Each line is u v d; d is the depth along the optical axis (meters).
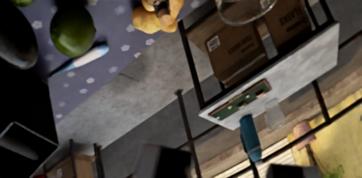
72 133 2.638
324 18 2.514
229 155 5.561
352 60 3.977
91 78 0.551
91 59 0.481
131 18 0.456
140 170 0.069
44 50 0.435
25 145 0.441
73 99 0.588
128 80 2.227
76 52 0.371
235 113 1.796
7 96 0.380
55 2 0.369
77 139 2.788
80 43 0.364
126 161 3.945
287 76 1.593
